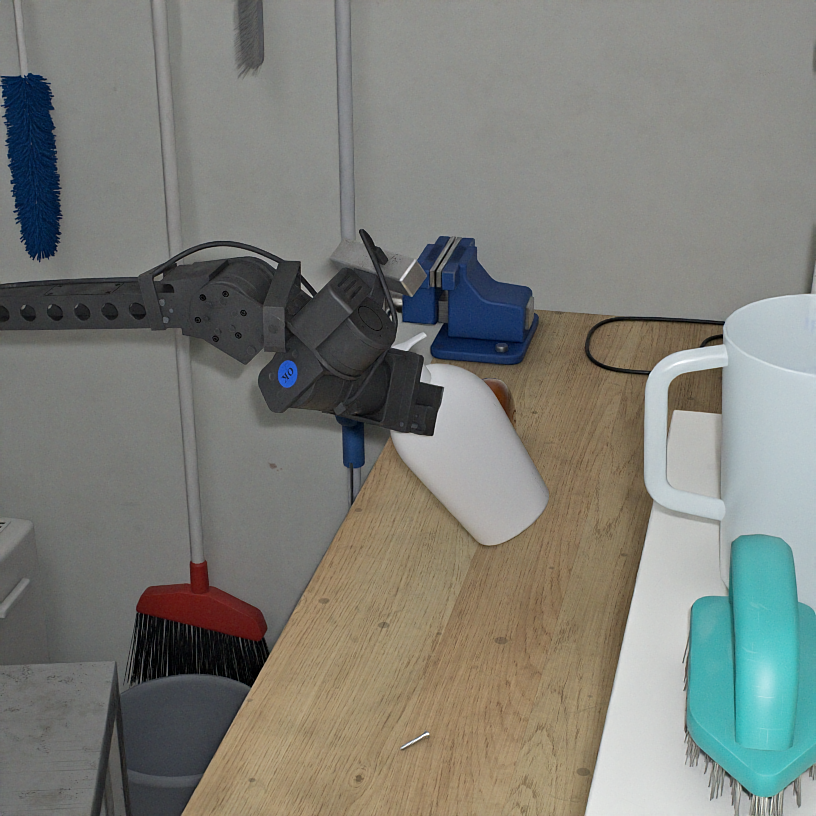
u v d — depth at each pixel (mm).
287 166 2527
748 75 2315
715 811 751
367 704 1616
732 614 826
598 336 2421
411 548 1883
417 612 1763
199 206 2588
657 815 749
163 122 2471
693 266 2446
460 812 1470
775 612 747
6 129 2609
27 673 2009
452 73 2409
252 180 2549
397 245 2539
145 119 2548
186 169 2567
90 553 2910
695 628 816
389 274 1465
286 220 2564
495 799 1486
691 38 2311
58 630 2997
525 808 1474
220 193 2571
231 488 2788
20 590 2740
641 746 795
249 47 2377
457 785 1504
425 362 2610
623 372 2305
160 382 2735
